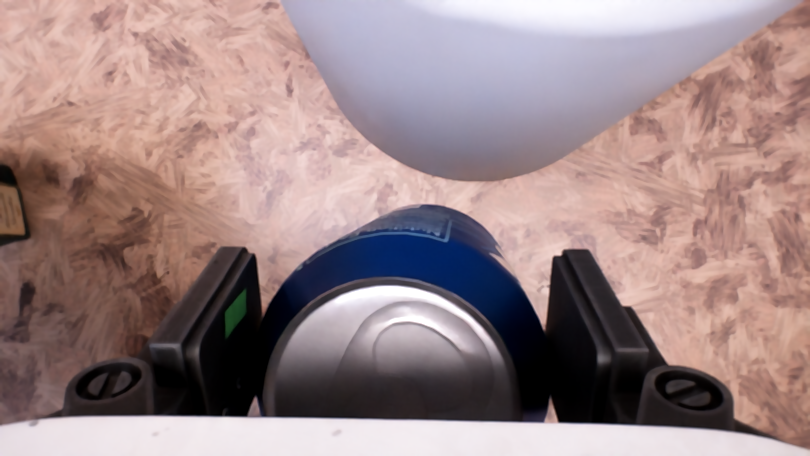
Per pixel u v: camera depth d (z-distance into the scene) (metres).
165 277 0.272
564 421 0.117
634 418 0.090
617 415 0.092
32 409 0.271
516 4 0.080
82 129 0.275
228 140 0.273
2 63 0.278
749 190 0.264
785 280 0.262
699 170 0.265
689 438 0.058
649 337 0.110
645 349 0.093
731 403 0.085
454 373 0.112
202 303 0.107
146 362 0.104
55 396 0.271
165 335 0.098
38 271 0.274
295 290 0.122
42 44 0.278
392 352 0.113
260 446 0.058
